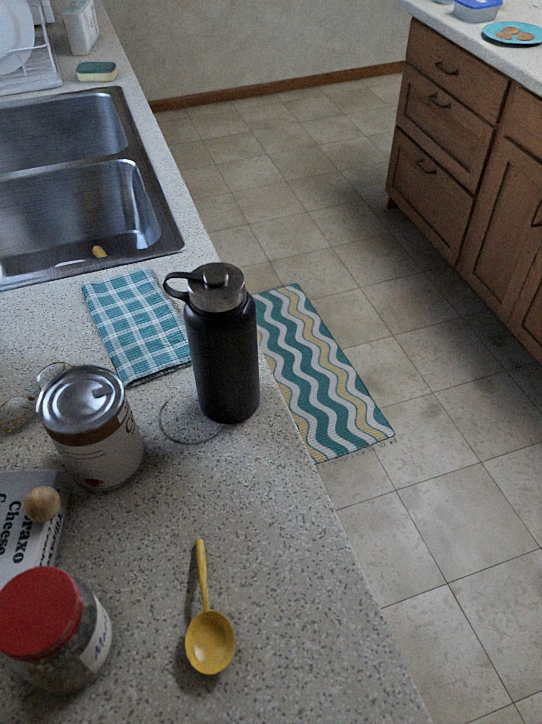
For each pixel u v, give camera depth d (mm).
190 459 764
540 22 1881
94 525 702
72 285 1013
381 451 1838
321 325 2227
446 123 2081
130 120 1440
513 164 1799
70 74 1654
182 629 618
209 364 707
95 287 992
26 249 1381
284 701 571
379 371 2069
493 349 2133
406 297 2337
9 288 1006
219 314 655
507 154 1813
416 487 1748
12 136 1560
